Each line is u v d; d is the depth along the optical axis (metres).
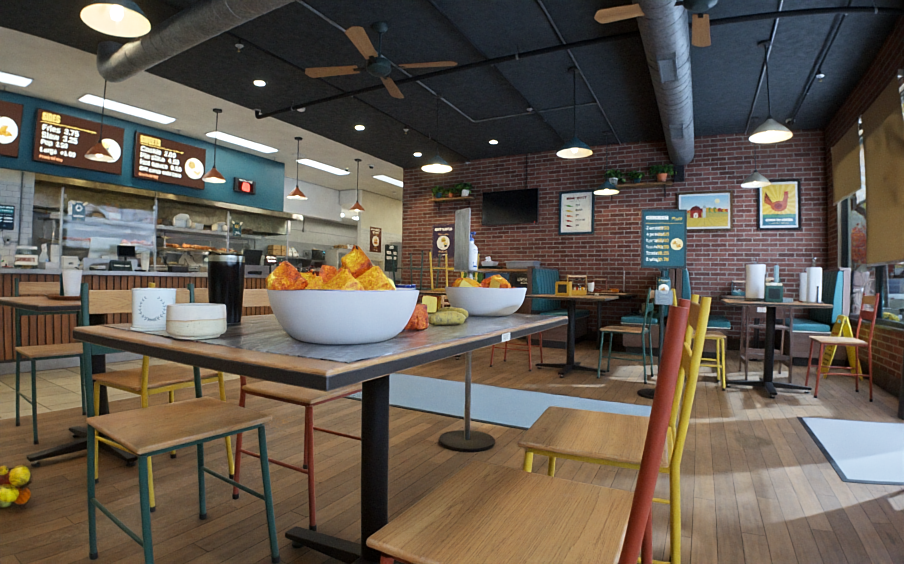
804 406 3.131
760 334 5.940
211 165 7.115
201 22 3.036
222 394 1.906
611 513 0.788
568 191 7.175
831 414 2.893
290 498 1.762
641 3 2.698
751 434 2.562
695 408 3.164
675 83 3.774
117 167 5.768
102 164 5.591
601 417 1.384
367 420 1.247
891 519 1.434
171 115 5.793
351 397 3.339
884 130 3.412
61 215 4.050
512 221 7.533
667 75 3.559
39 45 3.663
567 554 0.662
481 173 7.911
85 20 2.044
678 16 2.831
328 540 1.367
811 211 5.633
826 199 5.543
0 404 2.637
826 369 4.099
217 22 3.007
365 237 10.894
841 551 1.299
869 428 2.517
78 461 1.934
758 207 5.928
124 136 5.888
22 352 2.155
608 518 0.770
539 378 4.164
